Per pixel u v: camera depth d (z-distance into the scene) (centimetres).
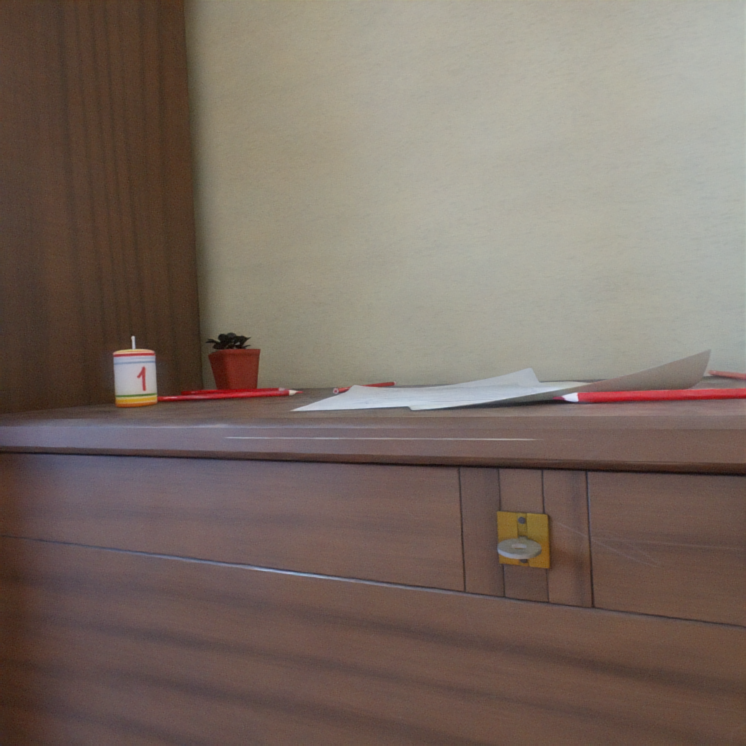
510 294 77.7
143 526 42.9
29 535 48.3
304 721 37.5
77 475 45.7
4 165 65.2
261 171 93.8
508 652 31.9
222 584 40.0
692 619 28.1
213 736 40.7
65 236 72.2
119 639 44.3
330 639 36.5
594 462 28.8
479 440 31.0
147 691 43.2
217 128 97.2
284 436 36.2
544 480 30.8
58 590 47.0
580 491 30.1
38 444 45.8
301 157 90.6
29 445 46.2
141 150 84.7
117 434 42.2
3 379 64.1
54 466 46.8
